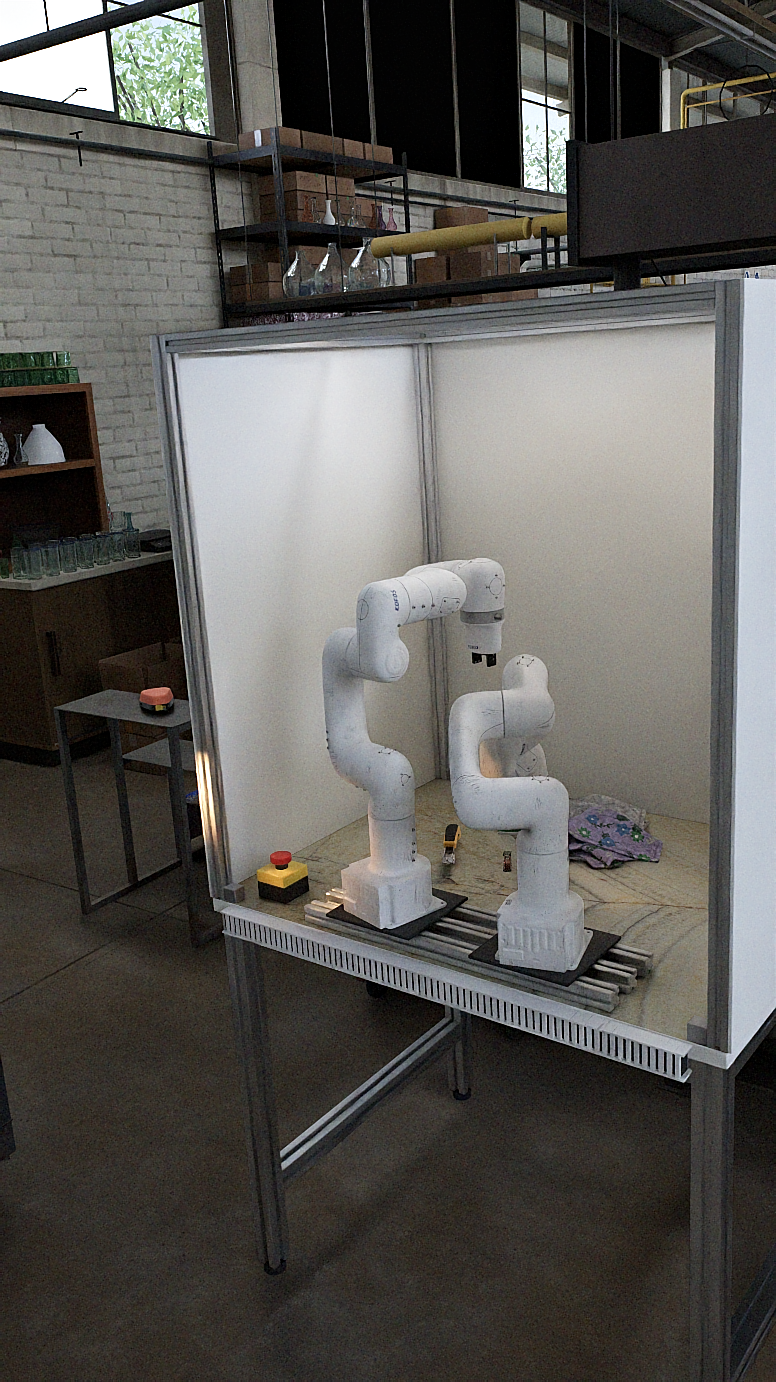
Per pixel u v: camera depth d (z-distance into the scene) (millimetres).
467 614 2047
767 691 1587
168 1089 3088
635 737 2477
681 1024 1714
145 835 4825
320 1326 2294
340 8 8280
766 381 1459
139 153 6725
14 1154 2867
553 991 1809
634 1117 2858
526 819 1796
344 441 2390
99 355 6742
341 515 2408
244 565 2199
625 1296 2320
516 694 1954
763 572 1525
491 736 1959
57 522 6428
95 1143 2888
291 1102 3000
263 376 2184
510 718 1939
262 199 7544
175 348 1937
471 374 2499
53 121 6325
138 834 4840
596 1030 1725
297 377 2258
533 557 2518
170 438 2005
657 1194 2593
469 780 1818
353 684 2033
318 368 2303
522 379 2430
